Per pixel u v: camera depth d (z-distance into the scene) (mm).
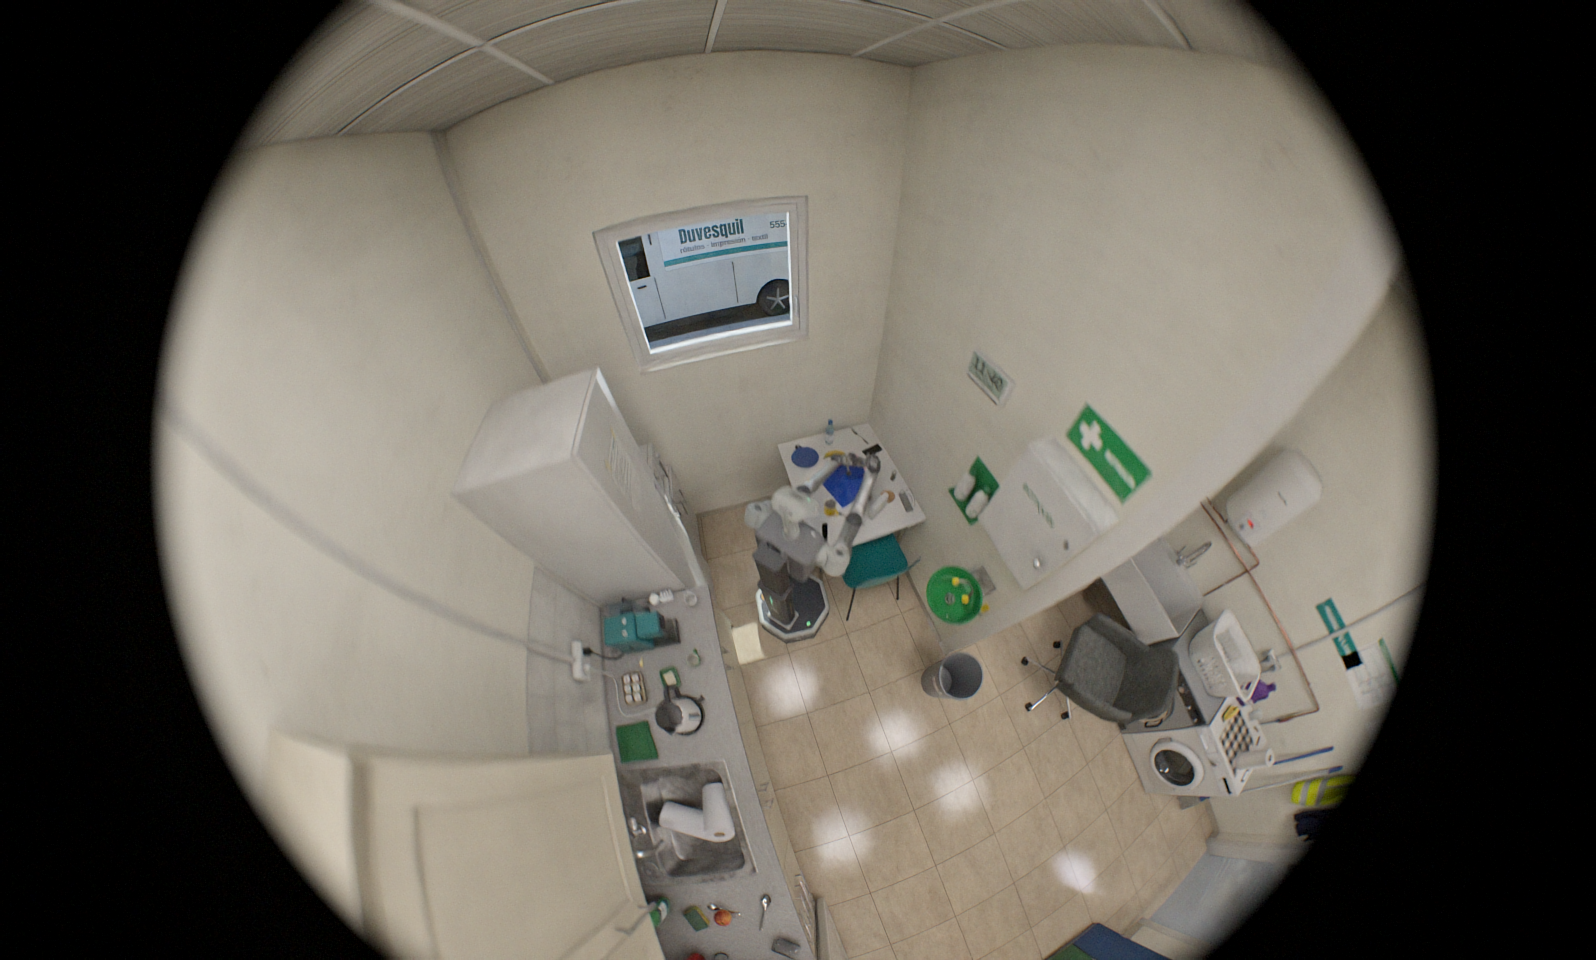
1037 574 971
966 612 1411
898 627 2220
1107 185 484
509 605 846
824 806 1444
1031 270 848
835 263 1561
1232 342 339
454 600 616
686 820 896
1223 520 1074
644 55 607
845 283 1664
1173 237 389
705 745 1093
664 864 743
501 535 903
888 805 1418
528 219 940
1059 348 849
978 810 1302
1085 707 1238
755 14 454
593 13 294
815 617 2069
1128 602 1530
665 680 1270
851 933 829
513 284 1103
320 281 250
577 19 294
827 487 2172
